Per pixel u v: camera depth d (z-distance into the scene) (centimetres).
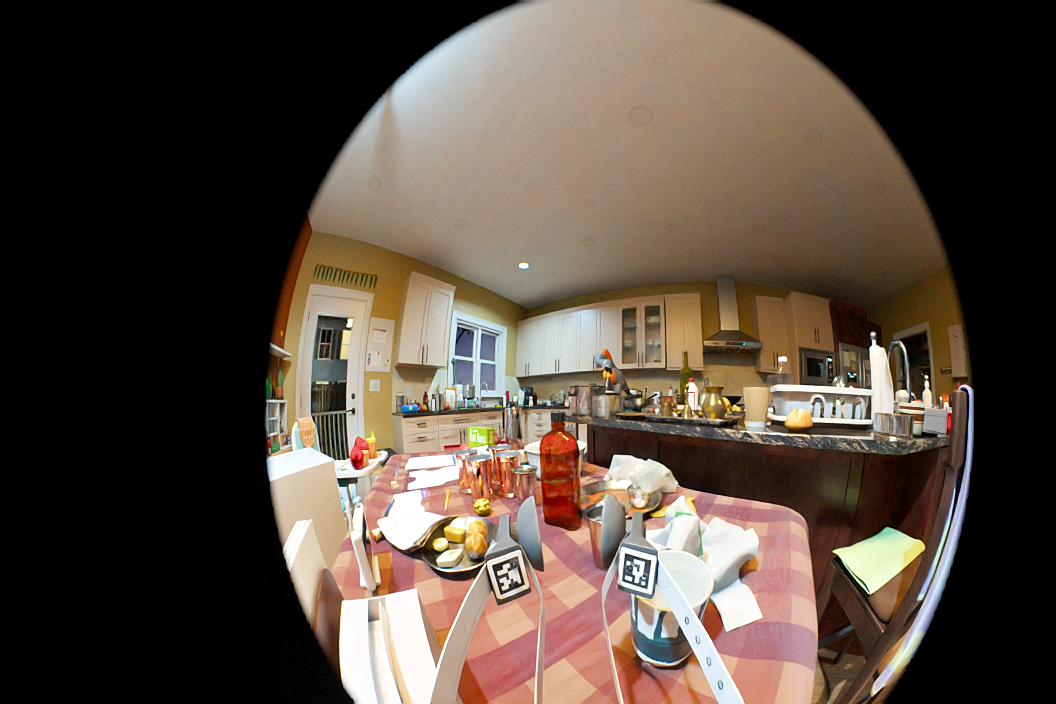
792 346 246.9
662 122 84.7
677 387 347.6
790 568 23.0
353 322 95.1
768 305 264.6
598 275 323.6
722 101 54.2
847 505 45.4
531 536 10.2
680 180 139.8
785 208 128.1
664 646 13.7
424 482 54.1
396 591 14.4
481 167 99.4
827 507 52.5
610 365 268.4
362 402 121.2
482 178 111.2
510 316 381.9
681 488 64.5
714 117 69.7
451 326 252.7
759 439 53.5
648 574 9.0
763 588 22.4
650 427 81.2
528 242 223.0
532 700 10.6
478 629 16.7
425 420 179.8
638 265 294.8
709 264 271.2
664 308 322.5
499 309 351.1
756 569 27.0
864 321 170.5
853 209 68.6
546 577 29.1
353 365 104.8
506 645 16.0
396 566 18.5
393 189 58.1
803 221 130.7
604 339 348.9
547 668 14.6
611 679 14.3
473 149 78.3
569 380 407.0
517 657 15.0
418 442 170.3
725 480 85.3
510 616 20.4
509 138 83.4
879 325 173.6
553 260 271.7
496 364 362.6
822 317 212.4
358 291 91.7
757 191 124.8
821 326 214.5
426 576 20.7
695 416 99.3
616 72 46.5
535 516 10.7
